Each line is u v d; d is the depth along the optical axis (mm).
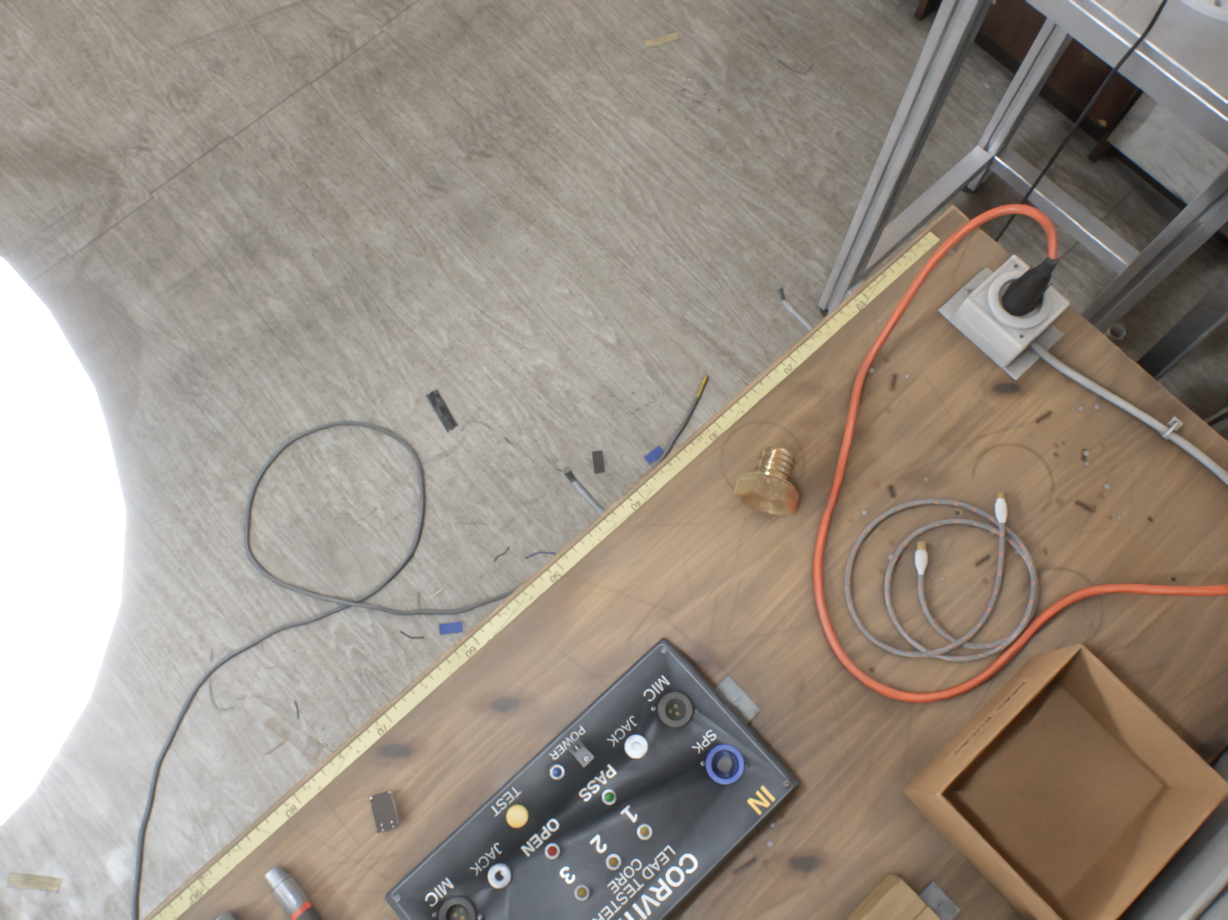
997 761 880
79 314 1955
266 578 1801
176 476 1858
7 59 2127
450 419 1882
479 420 1881
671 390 1893
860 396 983
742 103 2072
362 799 882
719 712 835
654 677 844
